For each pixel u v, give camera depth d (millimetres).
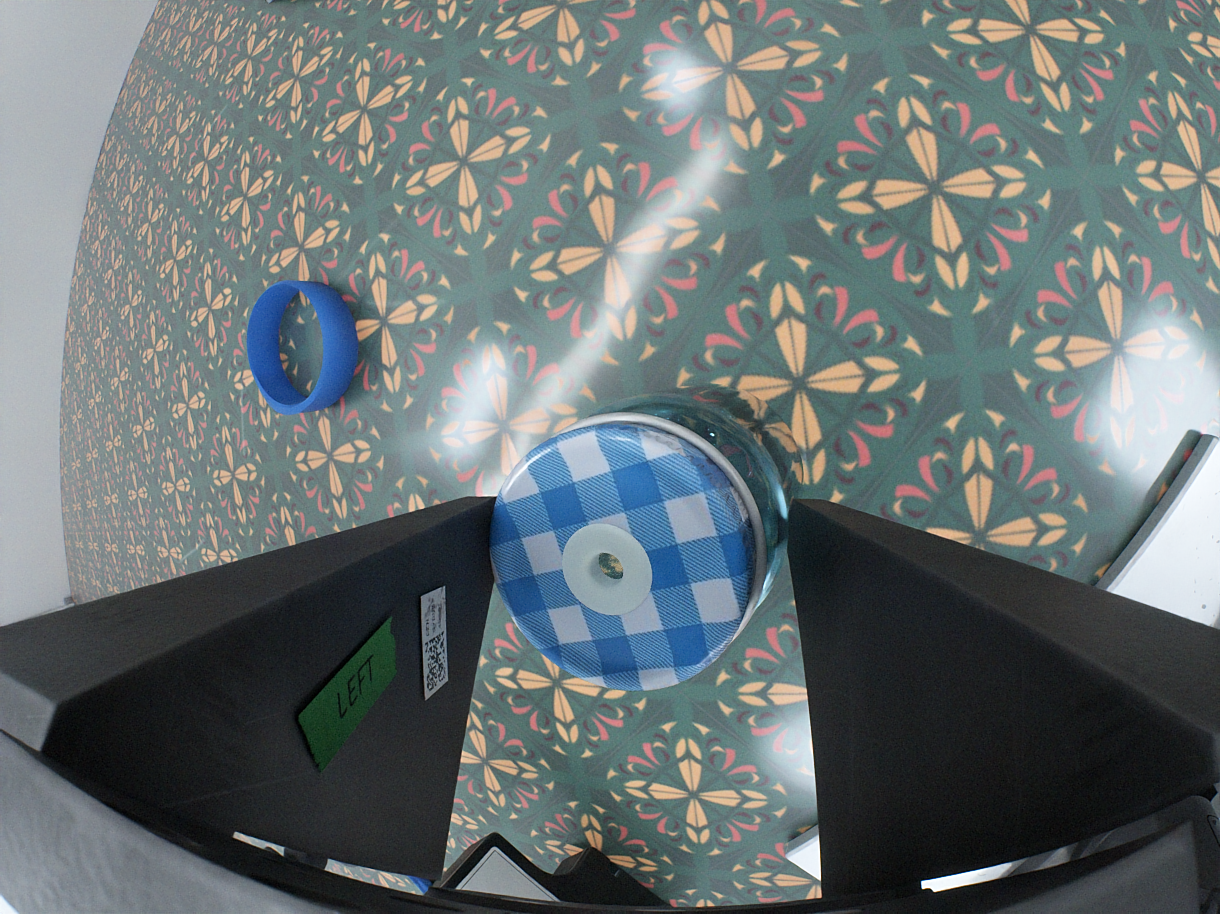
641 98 160
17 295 371
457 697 85
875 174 137
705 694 189
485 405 205
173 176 291
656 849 213
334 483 250
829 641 79
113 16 274
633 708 203
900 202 136
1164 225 97
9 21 175
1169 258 99
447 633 82
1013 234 123
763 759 184
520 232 187
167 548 366
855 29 127
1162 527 106
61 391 491
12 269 349
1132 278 107
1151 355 108
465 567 92
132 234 332
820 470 160
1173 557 105
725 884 201
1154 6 73
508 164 184
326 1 209
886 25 123
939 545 61
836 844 63
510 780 240
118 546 440
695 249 164
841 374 153
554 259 184
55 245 387
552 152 176
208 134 266
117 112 346
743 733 185
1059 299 120
